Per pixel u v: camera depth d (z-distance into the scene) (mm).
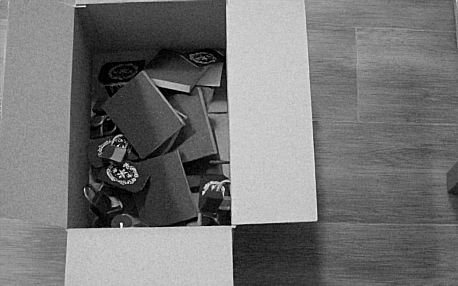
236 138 1313
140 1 1384
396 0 1619
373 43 1592
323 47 1590
